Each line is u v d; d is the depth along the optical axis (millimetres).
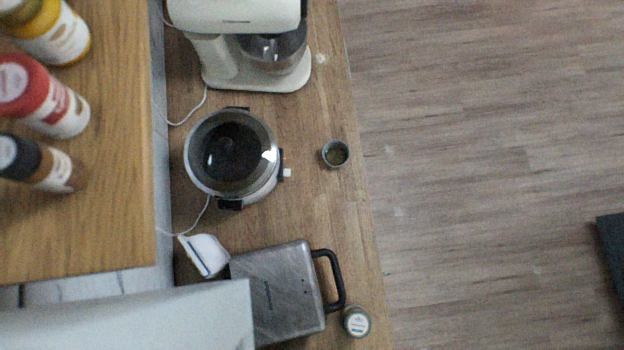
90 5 490
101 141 447
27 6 376
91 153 444
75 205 429
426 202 2003
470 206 1998
